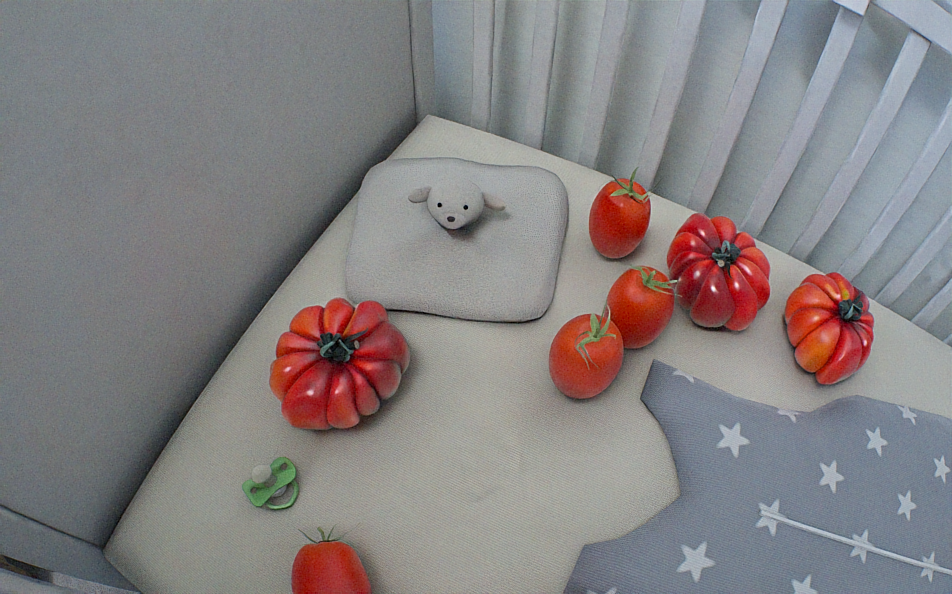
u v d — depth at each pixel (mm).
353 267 476
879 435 377
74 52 213
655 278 391
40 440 286
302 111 440
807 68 418
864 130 380
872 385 423
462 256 475
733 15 420
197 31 292
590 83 573
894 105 340
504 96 646
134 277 337
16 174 212
